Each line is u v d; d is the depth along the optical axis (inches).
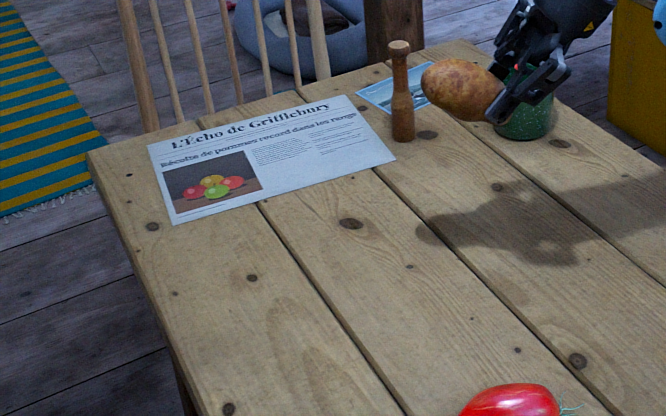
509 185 42.64
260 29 71.14
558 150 45.27
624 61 100.31
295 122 48.55
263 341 33.91
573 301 35.34
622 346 33.10
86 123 108.92
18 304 80.46
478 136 46.93
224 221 40.78
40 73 121.53
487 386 31.59
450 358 32.83
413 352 33.16
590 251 38.06
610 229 39.37
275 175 43.97
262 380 32.16
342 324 34.81
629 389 31.27
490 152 45.30
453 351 33.14
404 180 43.29
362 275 37.13
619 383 31.53
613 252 37.96
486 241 38.89
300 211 41.28
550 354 32.86
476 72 34.91
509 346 33.28
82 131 107.16
